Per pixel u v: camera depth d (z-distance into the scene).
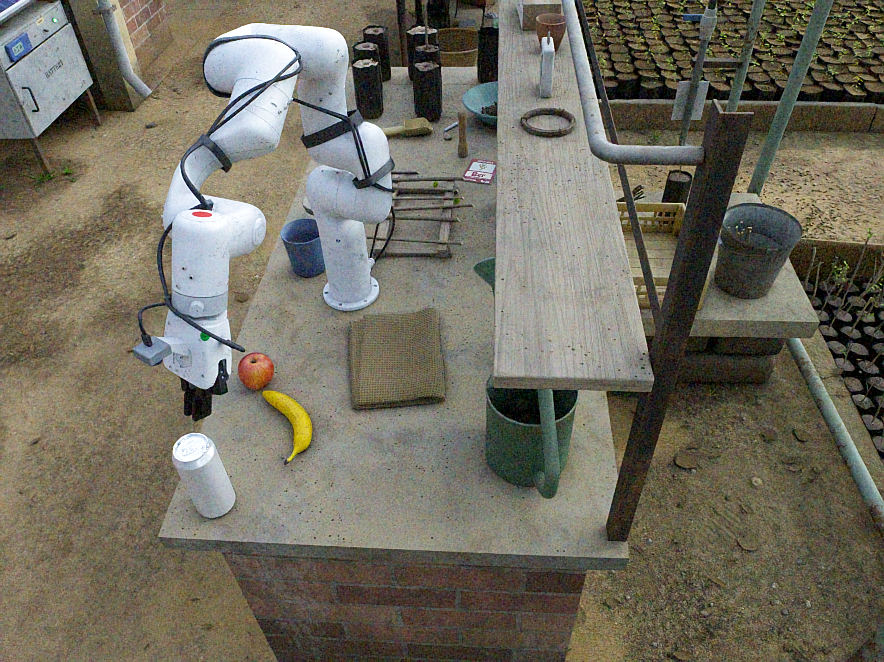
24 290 2.879
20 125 3.329
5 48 3.141
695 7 4.618
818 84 3.762
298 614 1.371
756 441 2.206
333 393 1.330
